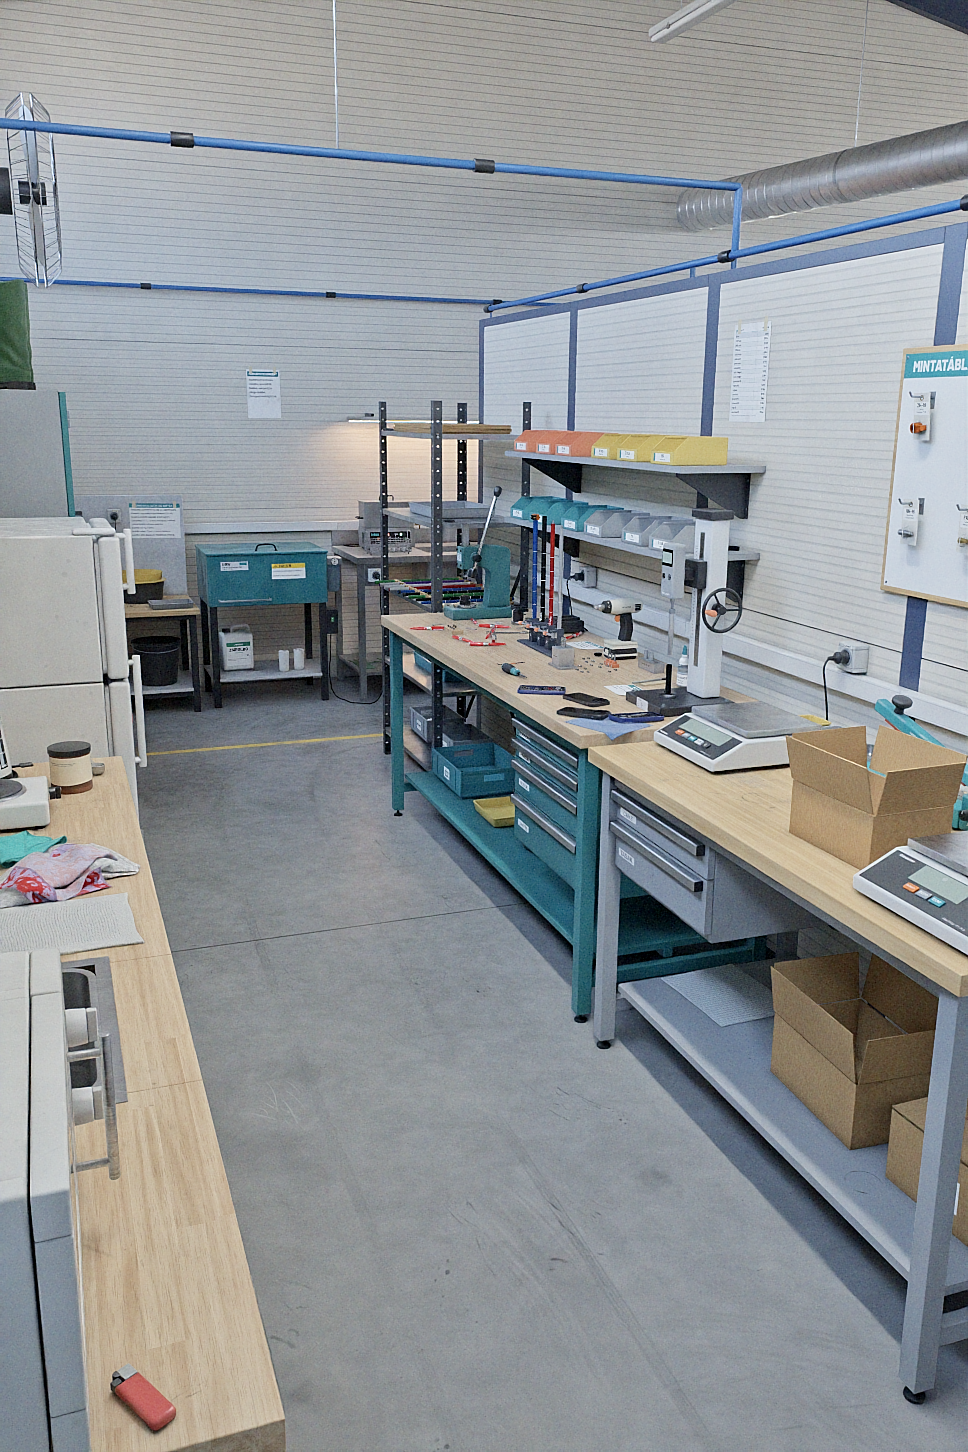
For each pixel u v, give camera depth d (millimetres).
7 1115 1023
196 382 7415
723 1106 3147
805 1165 2574
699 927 2861
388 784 5830
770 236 8502
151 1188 1360
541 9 7591
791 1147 2637
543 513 4828
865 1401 2220
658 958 3996
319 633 8068
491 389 5926
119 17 6811
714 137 8184
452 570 7612
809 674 3541
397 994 3730
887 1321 2414
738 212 3841
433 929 4201
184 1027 1712
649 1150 2956
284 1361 2295
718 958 3689
